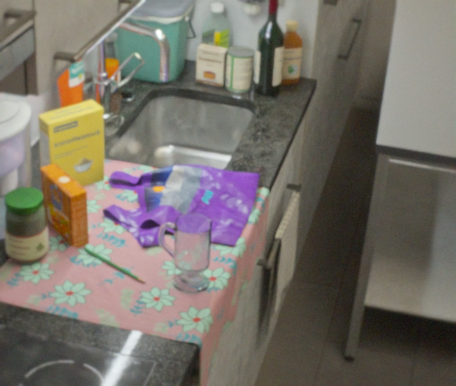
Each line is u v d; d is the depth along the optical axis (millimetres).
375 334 2989
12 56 1229
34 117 2151
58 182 1774
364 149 4098
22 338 1564
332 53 3025
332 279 3242
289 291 3170
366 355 2897
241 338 2196
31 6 1256
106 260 1763
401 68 2302
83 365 1515
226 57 2466
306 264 3314
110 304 1658
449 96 2306
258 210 1960
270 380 2778
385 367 2850
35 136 2178
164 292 1698
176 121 2536
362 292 2723
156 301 1674
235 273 1788
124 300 1671
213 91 2464
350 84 3974
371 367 2848
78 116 1904
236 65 2426
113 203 1954
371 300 2781
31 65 1318
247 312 2212
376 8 4184
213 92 2459
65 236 1813
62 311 1633
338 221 3572
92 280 1717
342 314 3073
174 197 1904
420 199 3312
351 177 3874
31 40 1279
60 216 1804
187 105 2501
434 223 3176
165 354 1551
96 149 1977
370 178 3875
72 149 1935
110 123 2274
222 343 1941
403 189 3367
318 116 2948
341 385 2771
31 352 1534
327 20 2724
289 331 2984
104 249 1806
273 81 2429
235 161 2139
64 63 1414
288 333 2975
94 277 1726
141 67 2475
